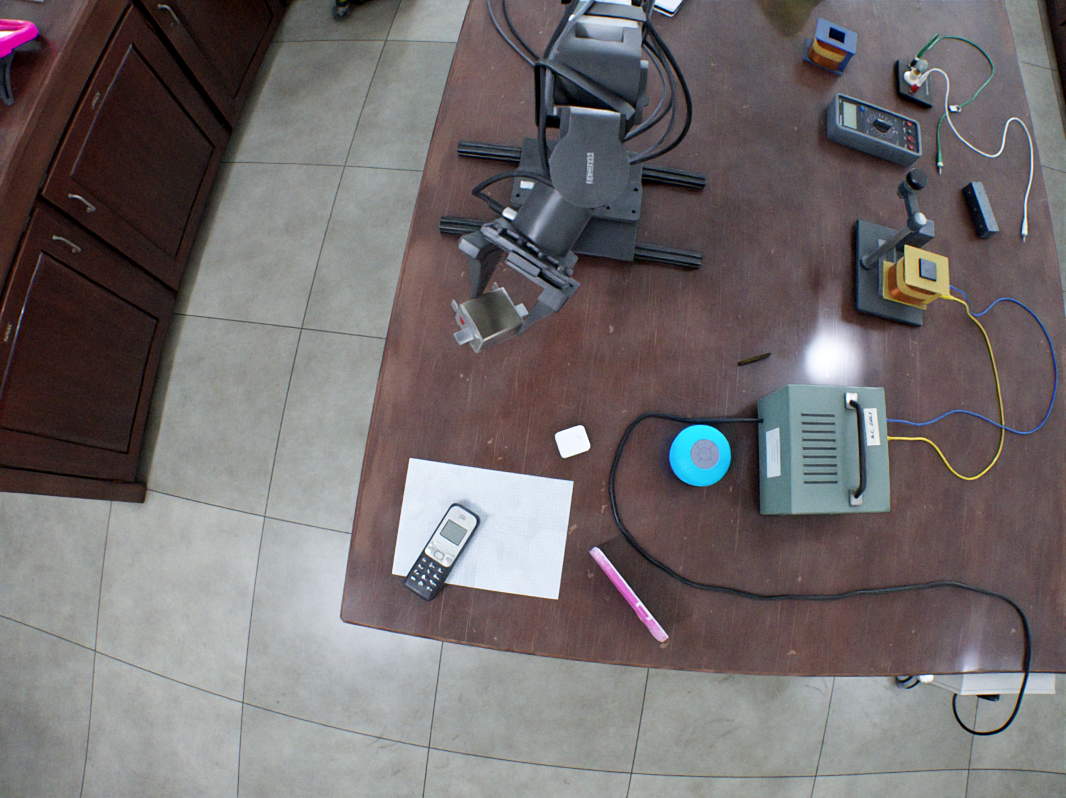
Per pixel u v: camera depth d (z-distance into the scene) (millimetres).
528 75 989
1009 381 876
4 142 990
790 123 973
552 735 1578
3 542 1669
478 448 856
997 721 1547
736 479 847
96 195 1289
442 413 867
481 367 881
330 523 1702
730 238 924
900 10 1049
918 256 799
